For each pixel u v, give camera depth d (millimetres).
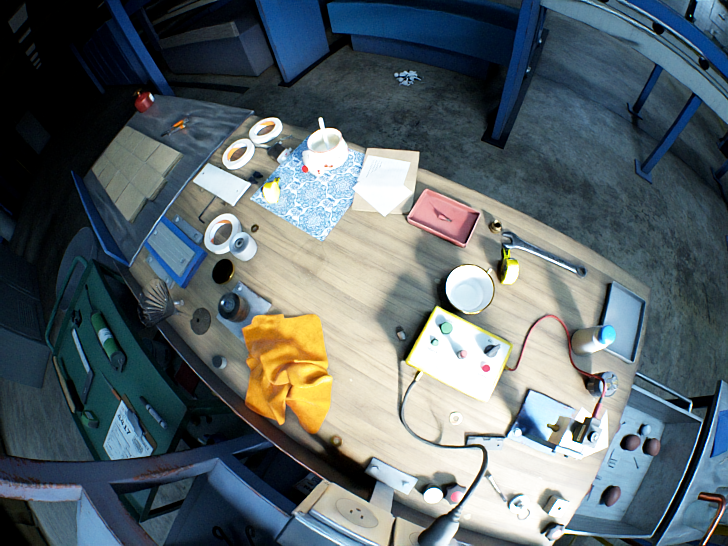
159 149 936
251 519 342
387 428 498
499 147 1865
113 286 1179
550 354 522
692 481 284
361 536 174
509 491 414
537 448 439
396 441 486
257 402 530
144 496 457
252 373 540
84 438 495
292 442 481
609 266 582
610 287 548
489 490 422
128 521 120
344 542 164
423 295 601
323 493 228
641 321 501
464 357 471
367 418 509
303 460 429
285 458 708
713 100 744
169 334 556
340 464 472
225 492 365
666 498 325
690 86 845
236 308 554
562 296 569
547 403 475
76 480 102
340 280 630
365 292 615
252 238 674
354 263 643
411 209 681
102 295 762
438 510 415
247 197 752
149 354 648
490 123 1956
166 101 1173
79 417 552
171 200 820
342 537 170
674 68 858
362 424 505
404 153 758
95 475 138
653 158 1533
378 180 720
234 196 734
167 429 566
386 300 604
